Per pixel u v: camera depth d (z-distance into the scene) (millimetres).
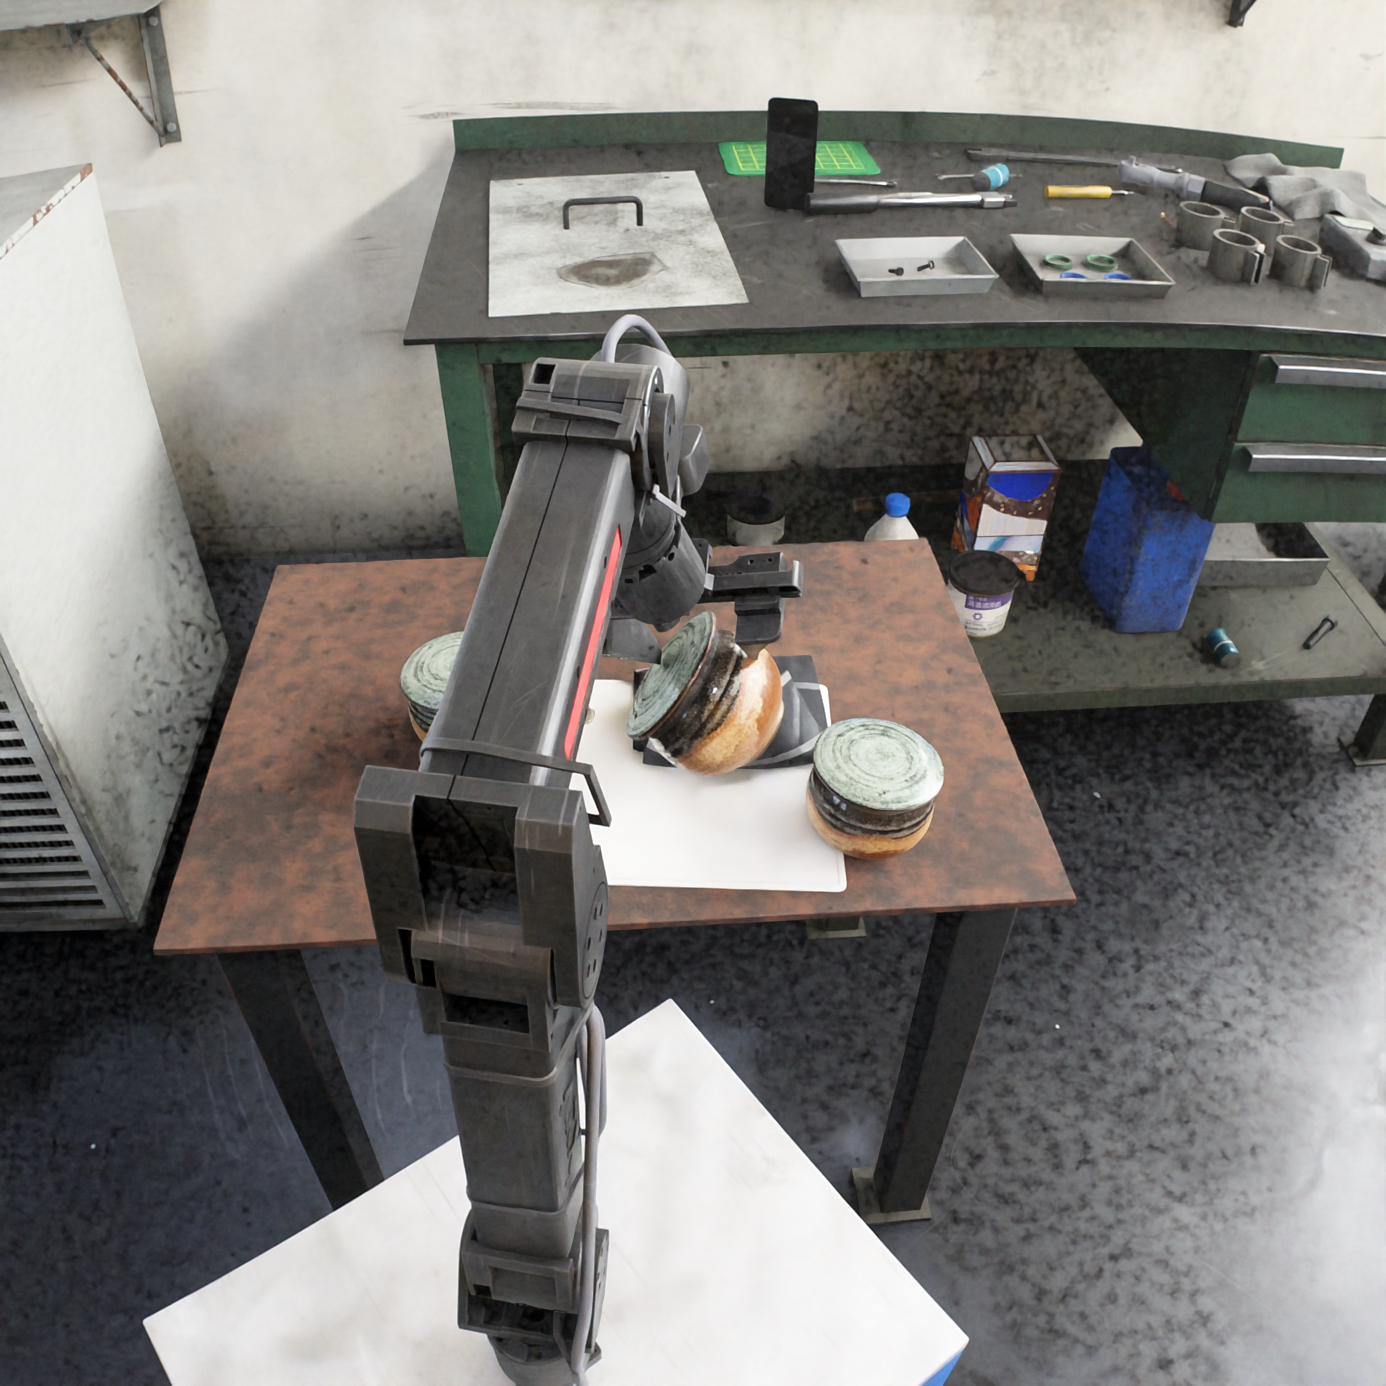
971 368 2199
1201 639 1838
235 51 1733
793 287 1392
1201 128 1898
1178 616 1828
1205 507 1565
